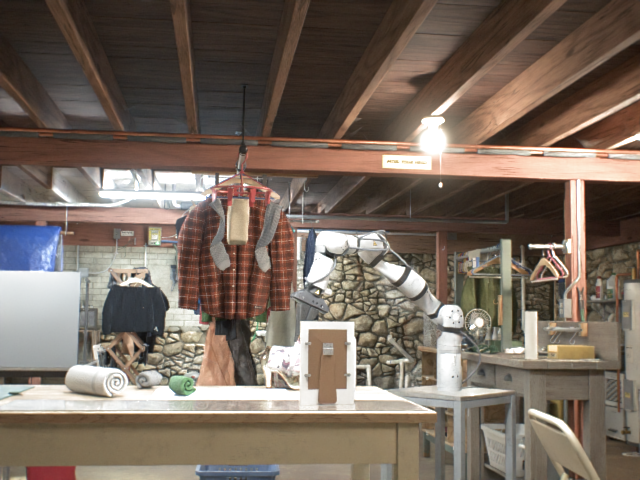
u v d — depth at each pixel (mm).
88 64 3476
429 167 5143
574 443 2424
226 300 5120
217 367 7381
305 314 2879
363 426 2207
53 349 5530
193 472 5830
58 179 7201
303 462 2181
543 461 4299
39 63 4101
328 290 2958
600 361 4323
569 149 4997
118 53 3931
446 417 6319
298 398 2523
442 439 3529
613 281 8457
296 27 3003
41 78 4365
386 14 3355
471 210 9026
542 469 4295
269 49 3845
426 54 3889
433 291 10134
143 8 3355
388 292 10095
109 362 8357
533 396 4324
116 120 4463
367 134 5587
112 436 2130
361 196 8397
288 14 3063
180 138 4818
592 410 4354
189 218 5131
